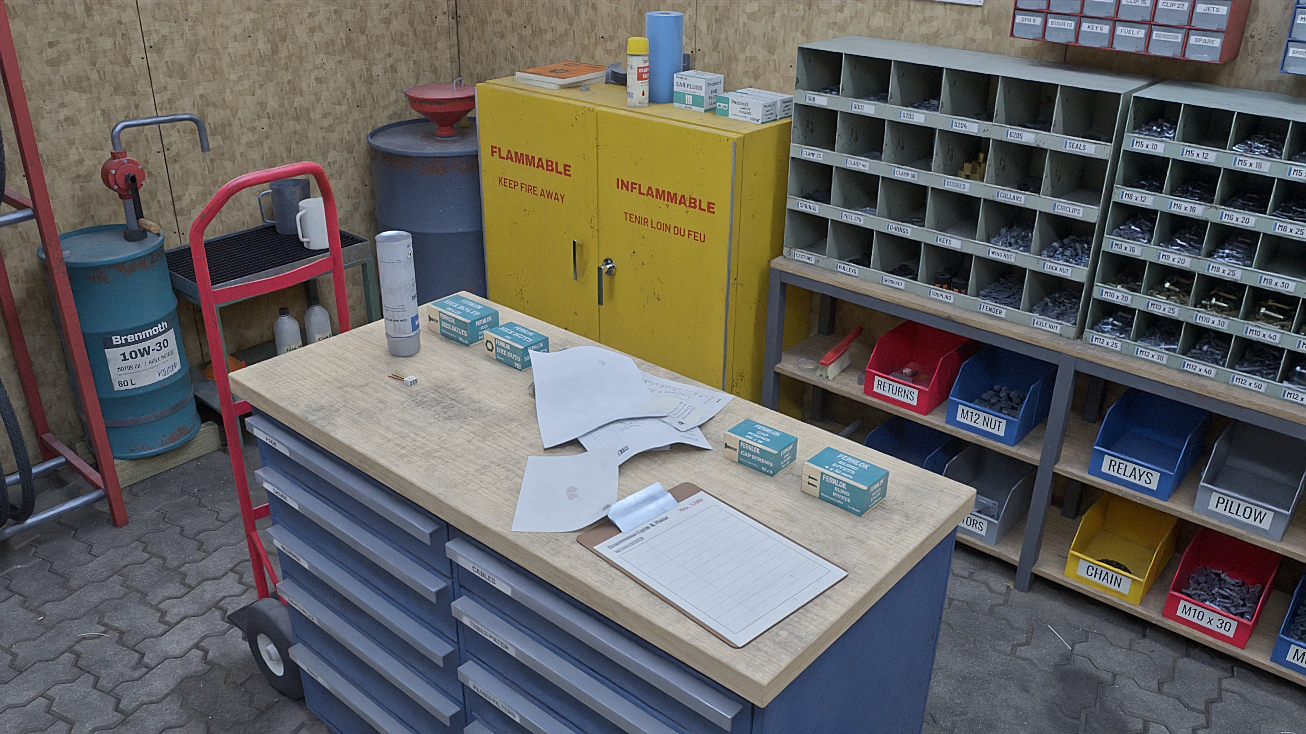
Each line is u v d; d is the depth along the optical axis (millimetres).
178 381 3253
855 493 1526
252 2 3456
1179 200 2297
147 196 3381
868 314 3300
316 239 3494
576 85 3425
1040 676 2547
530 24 3858
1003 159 2635
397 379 1916
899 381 2904
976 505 2976
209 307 2171
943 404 2959
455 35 4134
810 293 3401
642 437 1667
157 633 2632
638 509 1518
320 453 1826
